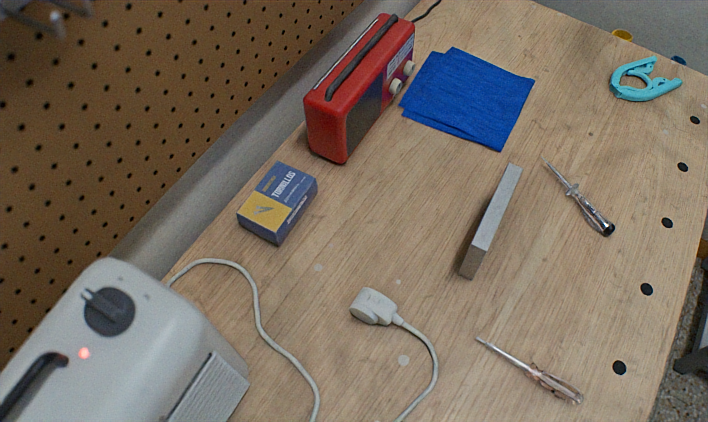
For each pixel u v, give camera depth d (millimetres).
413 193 666
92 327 326
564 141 713
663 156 699
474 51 819
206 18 449
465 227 638
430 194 665
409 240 629
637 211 648
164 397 340
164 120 470
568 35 847
